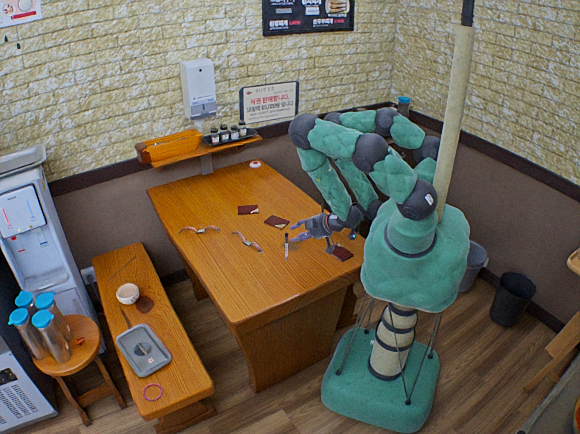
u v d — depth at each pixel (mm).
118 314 1666
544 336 1968
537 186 1902
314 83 2309
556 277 1922
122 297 1735
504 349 1928
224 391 1796
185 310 2255
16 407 1392
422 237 1055
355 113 1362
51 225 1477
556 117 1675
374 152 951
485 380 1773
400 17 2349
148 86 1789
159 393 1334
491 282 2364
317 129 1012
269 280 1416
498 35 1802
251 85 2092
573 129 1615
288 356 1759
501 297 2009
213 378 1860
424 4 2144
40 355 1379
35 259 1568
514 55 1765
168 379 1389
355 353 1773
